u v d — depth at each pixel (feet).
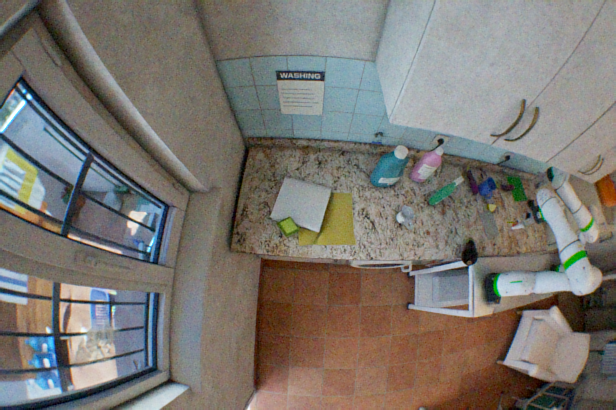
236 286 3.861
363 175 3.827
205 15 1.594
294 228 3.362
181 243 2.447
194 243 2.455
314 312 5.656
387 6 1.503
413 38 1.139
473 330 5.248
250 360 4.539
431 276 5.320
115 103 1.076
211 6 1.500
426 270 4.886
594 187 2.004
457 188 3.785
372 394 4.679
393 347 5.238
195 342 2.013
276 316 5.591
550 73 0.759
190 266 2.349
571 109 0.906
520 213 3.611
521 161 3.468
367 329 5.468
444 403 4.307
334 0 1.524
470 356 4.900
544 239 3.362
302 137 3.814
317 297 5.812
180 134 1.879
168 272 2.083
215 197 2.680
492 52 0.887
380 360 5.101
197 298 2.214
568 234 1.443
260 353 5.167
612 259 2.316
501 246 3.340
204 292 2.256
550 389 2.654
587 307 4.278
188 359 1.920
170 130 1.698
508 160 3.565
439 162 3.138
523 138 1.558
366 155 3.986
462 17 0.749
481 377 4.510
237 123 3.466
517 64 0.871
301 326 5.503
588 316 4.035
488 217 3.560
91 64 0.686
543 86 0.904
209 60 2.112
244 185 3.725
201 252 2.418
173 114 1.695
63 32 0.356
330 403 4.595
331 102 2.972
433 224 3.510
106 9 0.519
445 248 3.351
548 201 1.886
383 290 5.879
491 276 2.943
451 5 0.703
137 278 1.547
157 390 1.411
